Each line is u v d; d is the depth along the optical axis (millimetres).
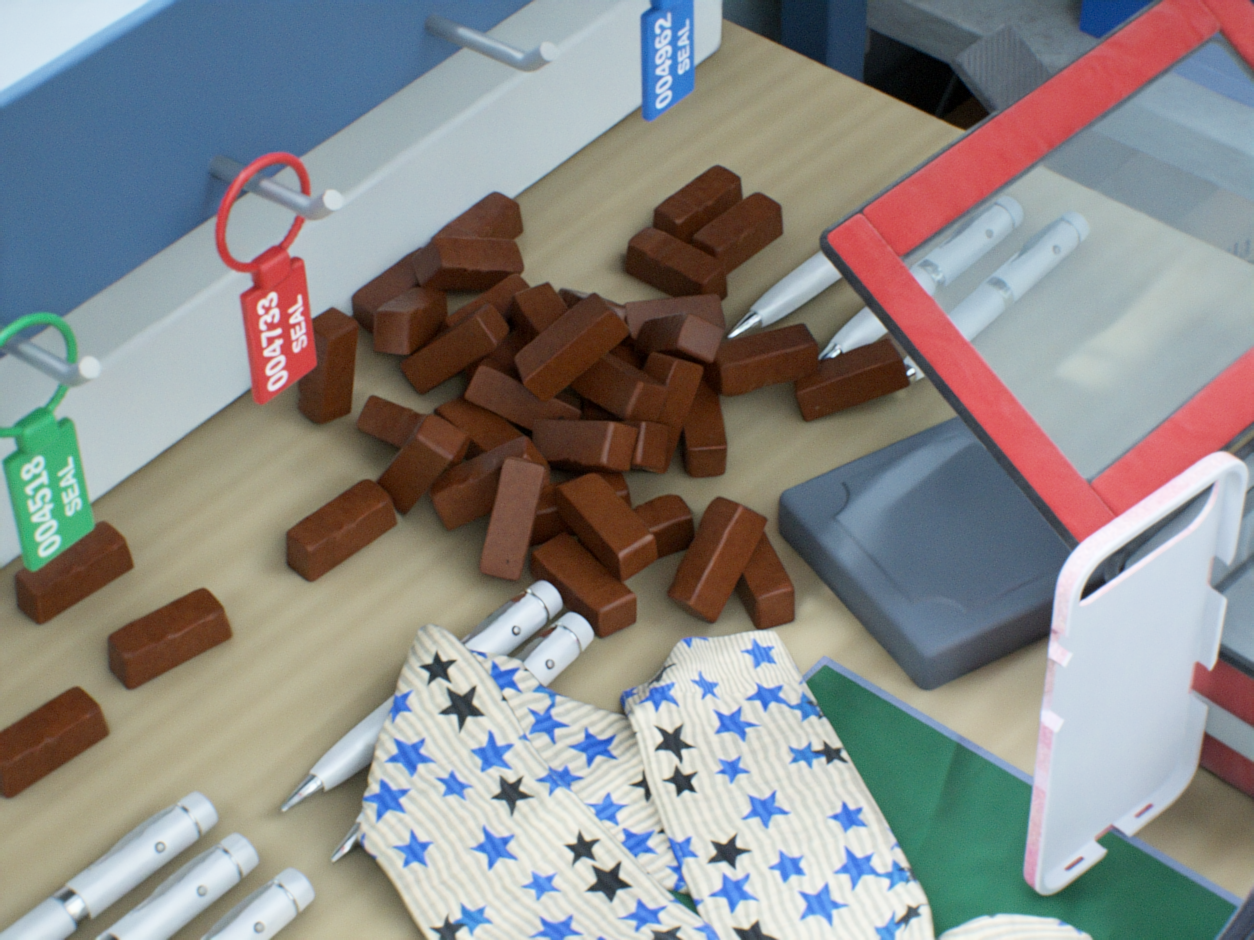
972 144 1072
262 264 858
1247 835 1025
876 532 1104
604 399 1144
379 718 1051
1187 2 1135
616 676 1084
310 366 898
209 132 845
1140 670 973
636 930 989
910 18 1467
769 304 1214
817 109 1330
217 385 1179
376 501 1129
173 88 824
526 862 1014
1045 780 958
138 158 826
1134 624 952
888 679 1080
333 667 1089
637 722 1041
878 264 1036
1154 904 1003
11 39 810
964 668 1078
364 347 1218
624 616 1094
